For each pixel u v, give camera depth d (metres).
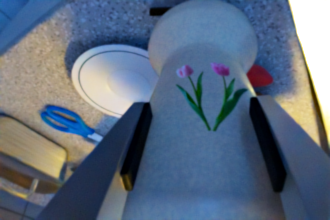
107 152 0.059
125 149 0.060
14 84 0.286
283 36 0.200
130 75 0.246
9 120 0.337
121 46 0.211
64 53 0.239
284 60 0.220
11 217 0.442
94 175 0.053
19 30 0.296
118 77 0.251
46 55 0.244
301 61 0.219
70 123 0.335
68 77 0.267
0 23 0.532
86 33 0.218
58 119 0.328
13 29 0.361
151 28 0.207
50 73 0.265
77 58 0.243
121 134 0.065
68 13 0.203
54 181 0.358
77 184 0.051
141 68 0.233
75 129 0.346
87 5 0.195
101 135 0.366
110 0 0.190
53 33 0.221
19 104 0.320
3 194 0.443
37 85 0.284
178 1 0.185
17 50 0.241
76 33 0.219
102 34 0.217
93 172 0.054
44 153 0.367
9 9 0.562
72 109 0.317
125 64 0.231
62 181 0.365
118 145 0.061
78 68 0.238
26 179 0.385
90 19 0.206
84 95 0.271
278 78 0.239
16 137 0.336
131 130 0.067
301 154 0.050
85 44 0.228
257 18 0.190
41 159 0.359
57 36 0.223
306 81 0.238
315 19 0.308
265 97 0.073
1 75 0.275
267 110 0.067
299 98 0.258
